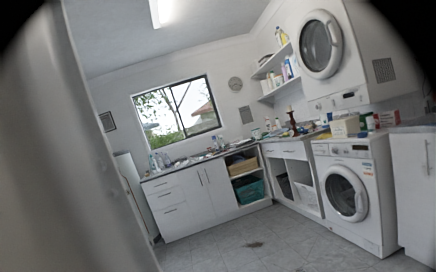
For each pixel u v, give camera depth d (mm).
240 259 1935
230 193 2732
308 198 2125
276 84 2631
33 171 198
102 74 2783
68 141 255
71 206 221
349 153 1337
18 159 192
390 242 1301
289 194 2503
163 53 2815
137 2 1622
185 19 2141
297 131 1964
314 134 1760
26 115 191
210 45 2971
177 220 2693
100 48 2132
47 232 207
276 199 2982
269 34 2653
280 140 2090
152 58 2851
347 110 1917
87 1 1376
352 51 1080
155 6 1684
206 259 2117
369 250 1420
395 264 1240
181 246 2574
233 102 3201
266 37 2748
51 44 272
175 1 1778
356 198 1294
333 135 1490
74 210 222
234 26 2635
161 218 2660
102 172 974
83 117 920
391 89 1112
